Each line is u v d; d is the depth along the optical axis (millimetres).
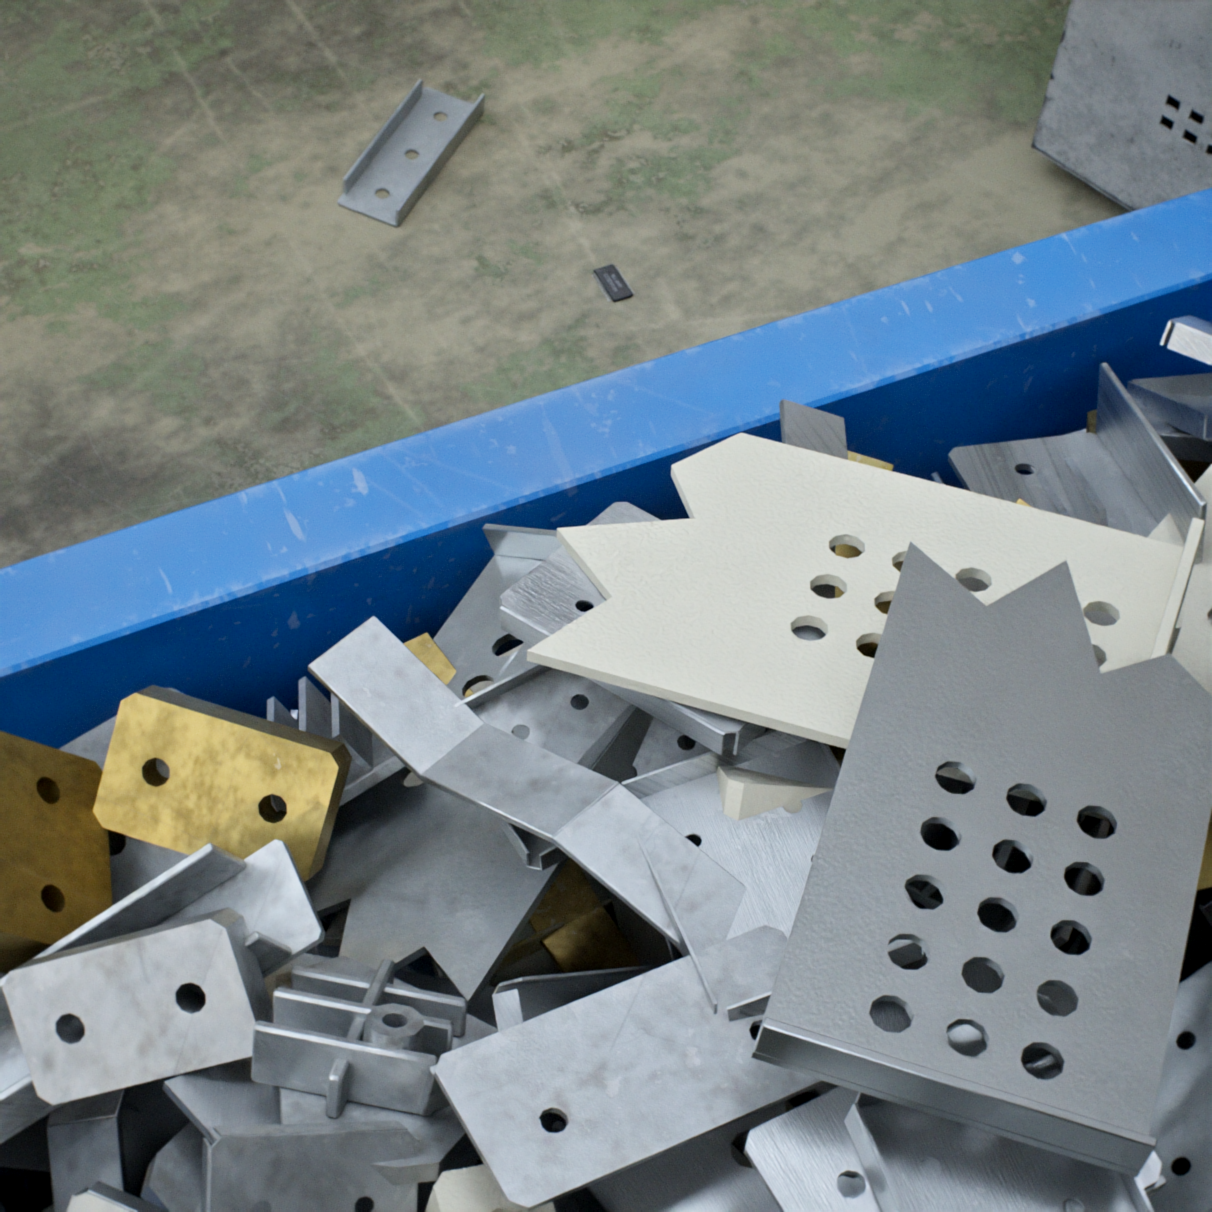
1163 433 552
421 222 1065
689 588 447
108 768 457
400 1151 398
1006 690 414
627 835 427
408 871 461
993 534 460
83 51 1107
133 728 456
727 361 565
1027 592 428
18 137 1076
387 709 449
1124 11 1017
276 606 531
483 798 437
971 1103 361
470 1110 390
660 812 436
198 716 455
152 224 1054
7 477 979
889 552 456
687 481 467
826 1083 419
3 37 1109
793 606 444
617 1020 403
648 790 438
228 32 1120
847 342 570
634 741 455
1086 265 589
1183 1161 468
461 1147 406
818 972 376
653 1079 398
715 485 467
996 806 400
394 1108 408
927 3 1164
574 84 1117
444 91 1109
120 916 435
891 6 1160
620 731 453
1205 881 425
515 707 458
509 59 1122
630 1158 389
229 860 435
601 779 435
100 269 1039
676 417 555
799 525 460
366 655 454
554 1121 414
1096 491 540
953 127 1120
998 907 435
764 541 456
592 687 461
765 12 1151
